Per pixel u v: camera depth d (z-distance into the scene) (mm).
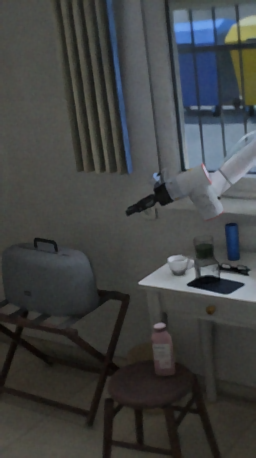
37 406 3607
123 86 3251
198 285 2846
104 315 3788
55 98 3504
